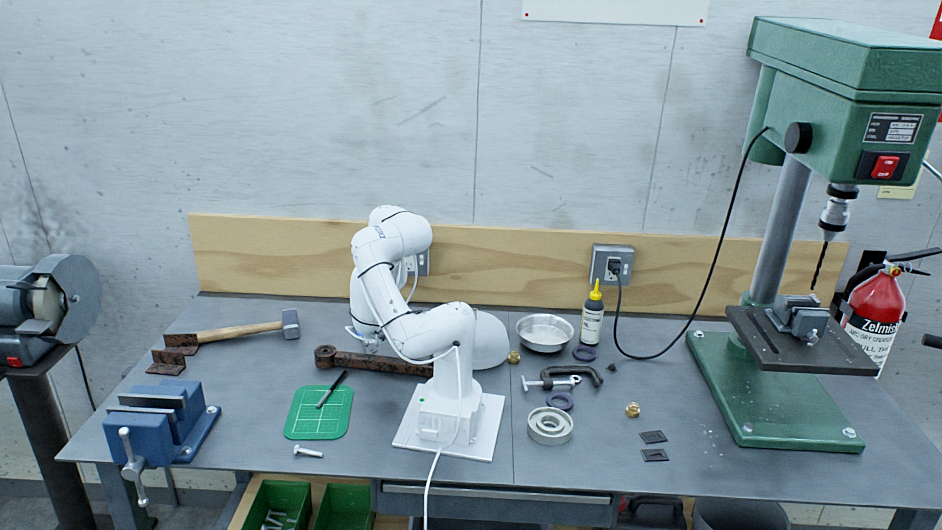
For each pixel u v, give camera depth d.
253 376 1.480
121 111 1.624
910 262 1.709
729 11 1.452
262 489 1.927
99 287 1.722
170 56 1.556
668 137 1.588
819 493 1.205
